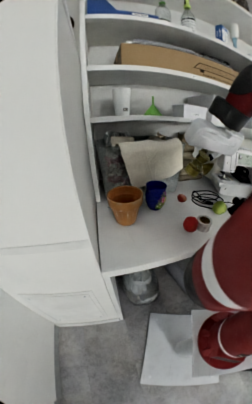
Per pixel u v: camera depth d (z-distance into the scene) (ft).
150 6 1.304
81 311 1.932
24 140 0.618
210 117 2.124
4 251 0.961
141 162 2.045
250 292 0.227
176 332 2.316
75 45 0.887
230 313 1.189
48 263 1.158
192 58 1.480
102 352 2.023
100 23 1.065
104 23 1.076
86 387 1.342
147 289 2.753
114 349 2.093
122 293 3.261
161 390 1.309
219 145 1.187
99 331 2.425
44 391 0.886
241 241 0.261
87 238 1.086
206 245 0.513
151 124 2.802
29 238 0.962
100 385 1.411
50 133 0.643
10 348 0.926
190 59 1.488
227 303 0.345
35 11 0.248
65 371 1.564
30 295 1.427
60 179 0.792
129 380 1.527
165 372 1.606
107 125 2.634
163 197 2.034
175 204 2.329
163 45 1.368
